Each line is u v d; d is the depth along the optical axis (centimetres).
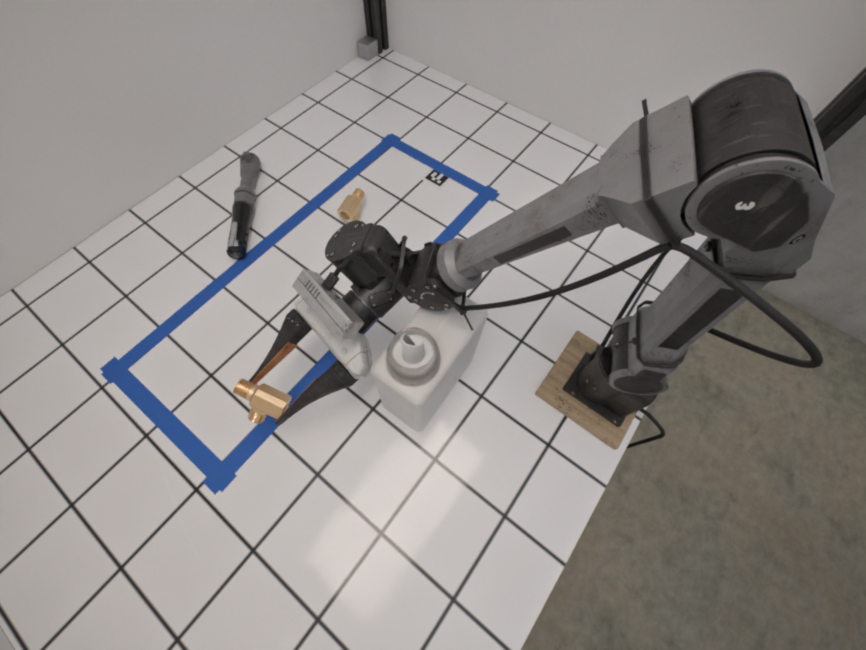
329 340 44.6
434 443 54.6
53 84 55.6
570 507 50.9
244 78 77.5
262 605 45.9
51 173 61.2
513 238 31.6
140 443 54.4
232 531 49.5
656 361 39.8
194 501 51.0
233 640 44.4
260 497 51.3
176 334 62.1
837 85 54.3
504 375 59.2
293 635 44.7
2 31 48.9
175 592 46.5
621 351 45.3
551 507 50.9
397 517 50.3
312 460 53.5
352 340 44.0
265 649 44.1
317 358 60.3
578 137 84.0
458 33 84.5
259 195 75.8
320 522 50.0
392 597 46.4
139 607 45.8
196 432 55.1
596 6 65.4
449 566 47.9
